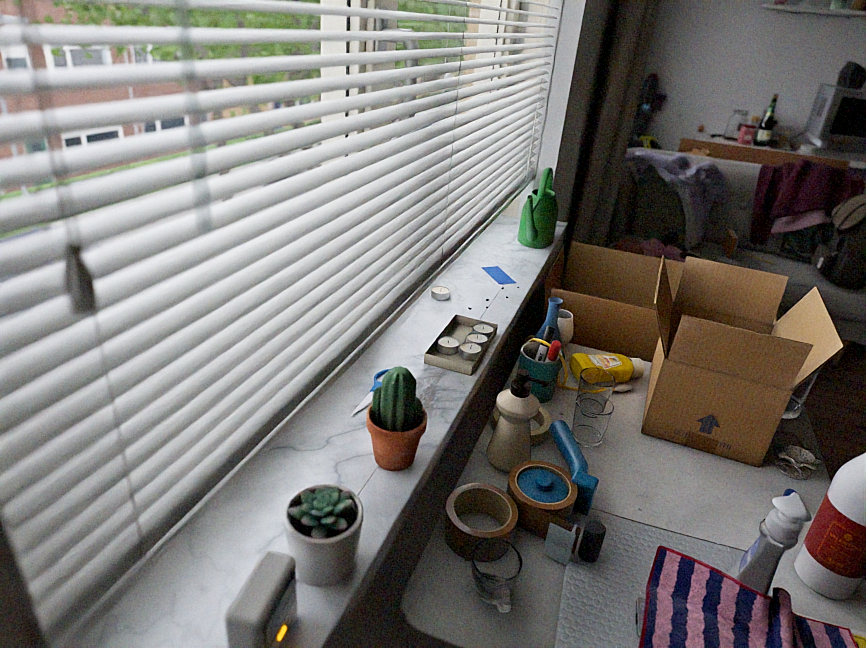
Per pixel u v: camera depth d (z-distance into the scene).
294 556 0.584
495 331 1.089
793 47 3.822
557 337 1.213
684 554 0.767
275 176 0.507
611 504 0.902
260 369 0.552
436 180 0.947
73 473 0.381
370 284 0.779
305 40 0.500
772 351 0.904
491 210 1.302
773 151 3.548
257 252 0.515
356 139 0.655
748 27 3.862
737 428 0.992
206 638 0.540
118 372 0.407
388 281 0.843
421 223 0.896
